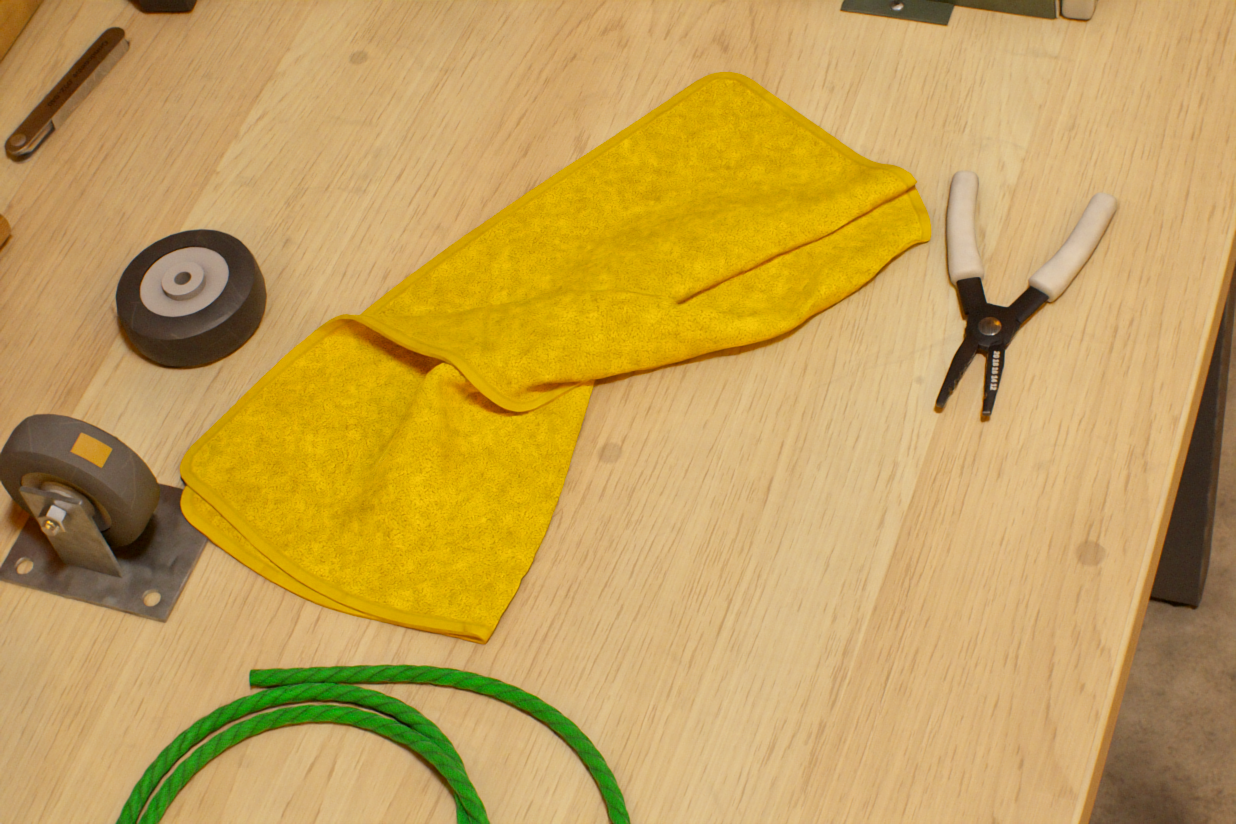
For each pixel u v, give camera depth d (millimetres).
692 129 1217
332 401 1139
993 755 975
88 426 1047
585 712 1018
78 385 1176
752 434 1095
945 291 1130
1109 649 997
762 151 1200
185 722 1045
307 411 1137
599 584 1057
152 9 1336
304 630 1066
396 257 1196
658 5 1281
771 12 1265
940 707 993
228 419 1143
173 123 1283
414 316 1146
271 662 1058
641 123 1225
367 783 1012
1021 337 1106
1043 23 1230
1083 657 997
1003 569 1030
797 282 1138
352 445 1120
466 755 1013
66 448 1038
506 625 1051
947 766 976
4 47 1335
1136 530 1032
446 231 1202
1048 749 973
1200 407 1793
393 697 1028
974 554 1037
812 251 1151
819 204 1156
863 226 1156
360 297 1183
